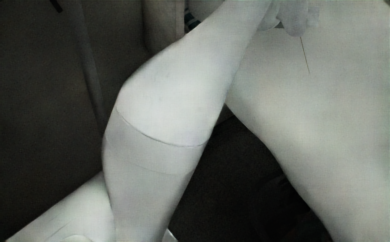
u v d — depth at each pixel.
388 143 1.055
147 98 0.525
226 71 0.515
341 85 1.100
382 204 1.009
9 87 1.118
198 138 0.544
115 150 0.553
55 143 1.398
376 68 1.116
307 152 1.042
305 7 0.914
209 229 1.886
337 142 1.053
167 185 0.559
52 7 1.010
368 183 1.023
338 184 1.021
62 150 1.447
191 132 0.535
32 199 1.569
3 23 0.970
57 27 1.060
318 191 1.014
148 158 0.540
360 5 1.173
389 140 1.057
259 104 1.076
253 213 1.630
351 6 1.172
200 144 0.558
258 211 1.715
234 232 1.883
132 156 0.543
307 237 1.795
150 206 0.566
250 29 0.500
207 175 1.959
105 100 1.375
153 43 1.218
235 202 1.923
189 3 0.773
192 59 0.510
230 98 1.106
